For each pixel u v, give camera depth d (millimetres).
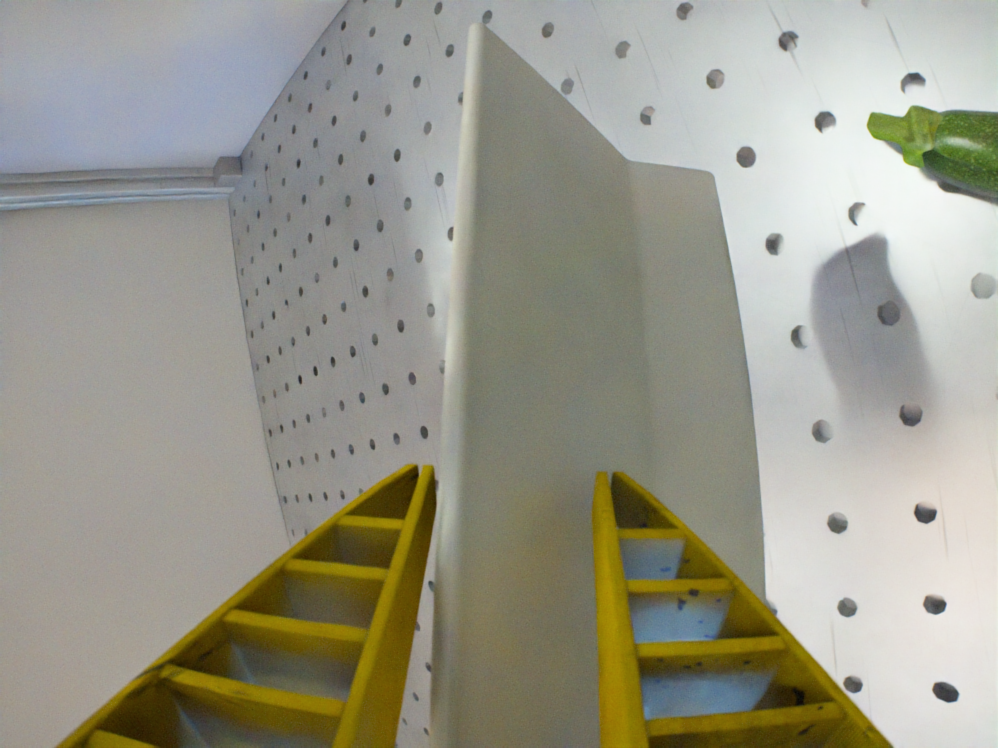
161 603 735
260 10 557
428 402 551
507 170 122
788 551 307
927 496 244
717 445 144
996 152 179
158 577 743
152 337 810
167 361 819
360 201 601
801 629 301
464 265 105
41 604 626
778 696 68
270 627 72
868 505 269
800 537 301
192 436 822
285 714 61
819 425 299
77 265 749
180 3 500
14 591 608
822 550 291
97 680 646
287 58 663
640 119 347
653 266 162
